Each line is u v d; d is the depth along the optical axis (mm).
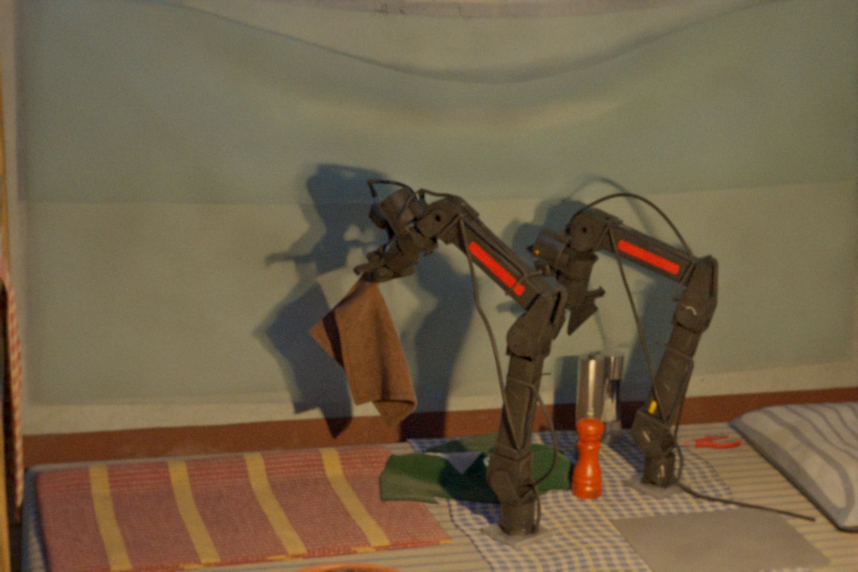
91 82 3086
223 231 3220
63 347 3205
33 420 3229
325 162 3232
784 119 3437
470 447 3304
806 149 3467
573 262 3060
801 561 2794
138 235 3182
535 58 3276
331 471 3139
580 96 3319
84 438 3263
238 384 3309
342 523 2906
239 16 3118
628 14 3298
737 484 3147
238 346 3288
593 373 3193
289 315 3296
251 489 3055
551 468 2796
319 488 3066
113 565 2707
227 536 2838
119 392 3255
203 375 3287
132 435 3285
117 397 3257
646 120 3366
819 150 3475
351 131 3228
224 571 2715
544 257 3088
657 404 3054
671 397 3039
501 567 2753
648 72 3340
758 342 3560
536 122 3312
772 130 3437
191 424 3307
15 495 2412
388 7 3181
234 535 2843
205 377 3289
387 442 3417
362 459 3178
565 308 3120
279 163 3211
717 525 2941
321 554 2781
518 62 3270
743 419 3346
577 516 2976
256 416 3335
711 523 2950
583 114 3331
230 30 3121
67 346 3207
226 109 3159
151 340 3243
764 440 3238
